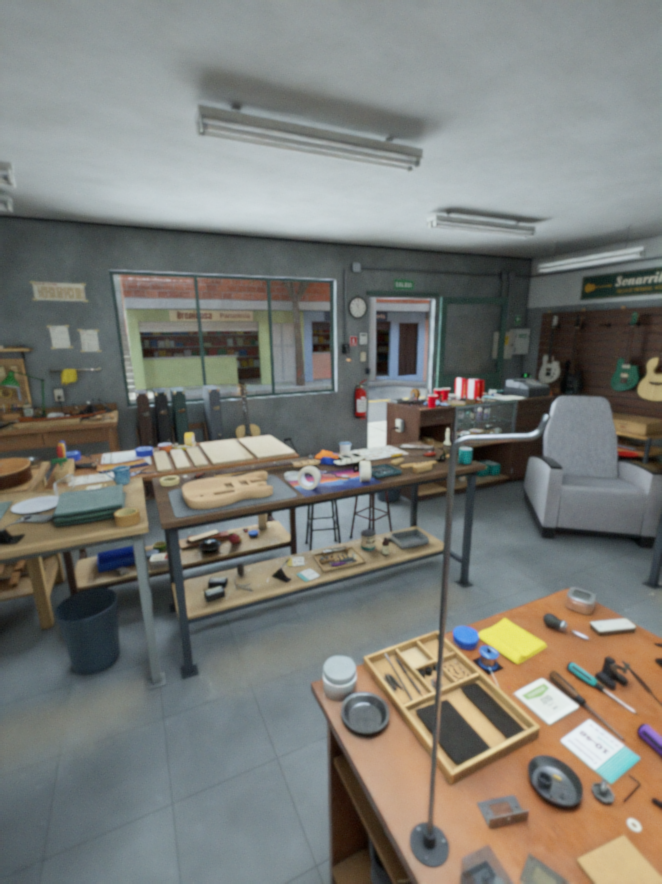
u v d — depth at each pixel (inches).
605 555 128.24
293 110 81.99
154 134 90.97
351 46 64.08
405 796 33.69
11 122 85.33
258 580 104.29
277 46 63.84
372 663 46.93
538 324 257.21
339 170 112.24
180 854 55.90
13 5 55.52
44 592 97.53
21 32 60.38
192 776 65.69
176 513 78.83
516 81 73.70
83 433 153.88
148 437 171.76
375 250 212.73
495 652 46.33
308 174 114.72
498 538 139.65
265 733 72.54
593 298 225.24
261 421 207.79
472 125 89.02
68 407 171.82
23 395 164.47
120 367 177.01
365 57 66.66
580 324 227.84
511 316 259.30
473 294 243.80
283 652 90.90
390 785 34.52
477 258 239.41
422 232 182.74
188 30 60.30
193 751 69.61
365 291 215.42
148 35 61.20
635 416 209.88
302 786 63.99
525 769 35.64
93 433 155.22
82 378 172.21
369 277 214.62
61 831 58.74
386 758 36.70
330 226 170.23
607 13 58.37
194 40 62.33
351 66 68.83
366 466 92.31
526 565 123.33
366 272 213.34
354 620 100.70
